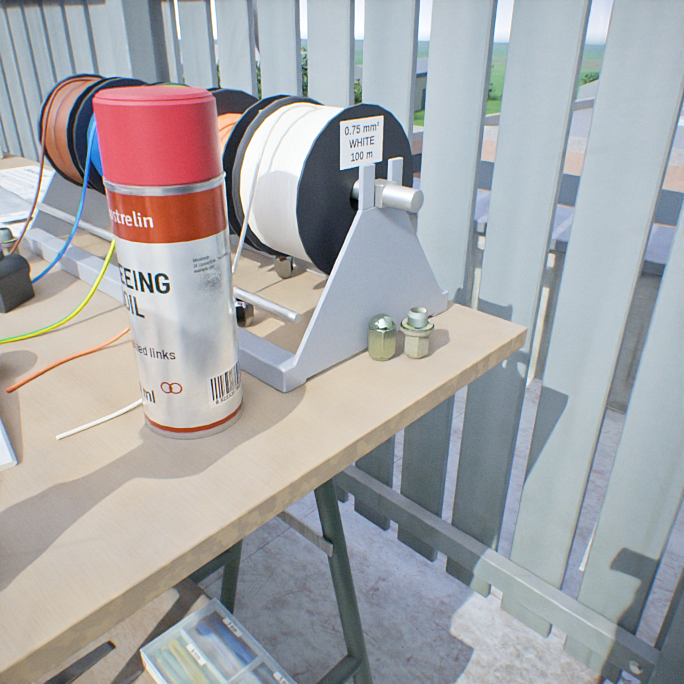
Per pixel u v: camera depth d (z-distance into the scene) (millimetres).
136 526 310
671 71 631
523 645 1133
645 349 748
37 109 1736
